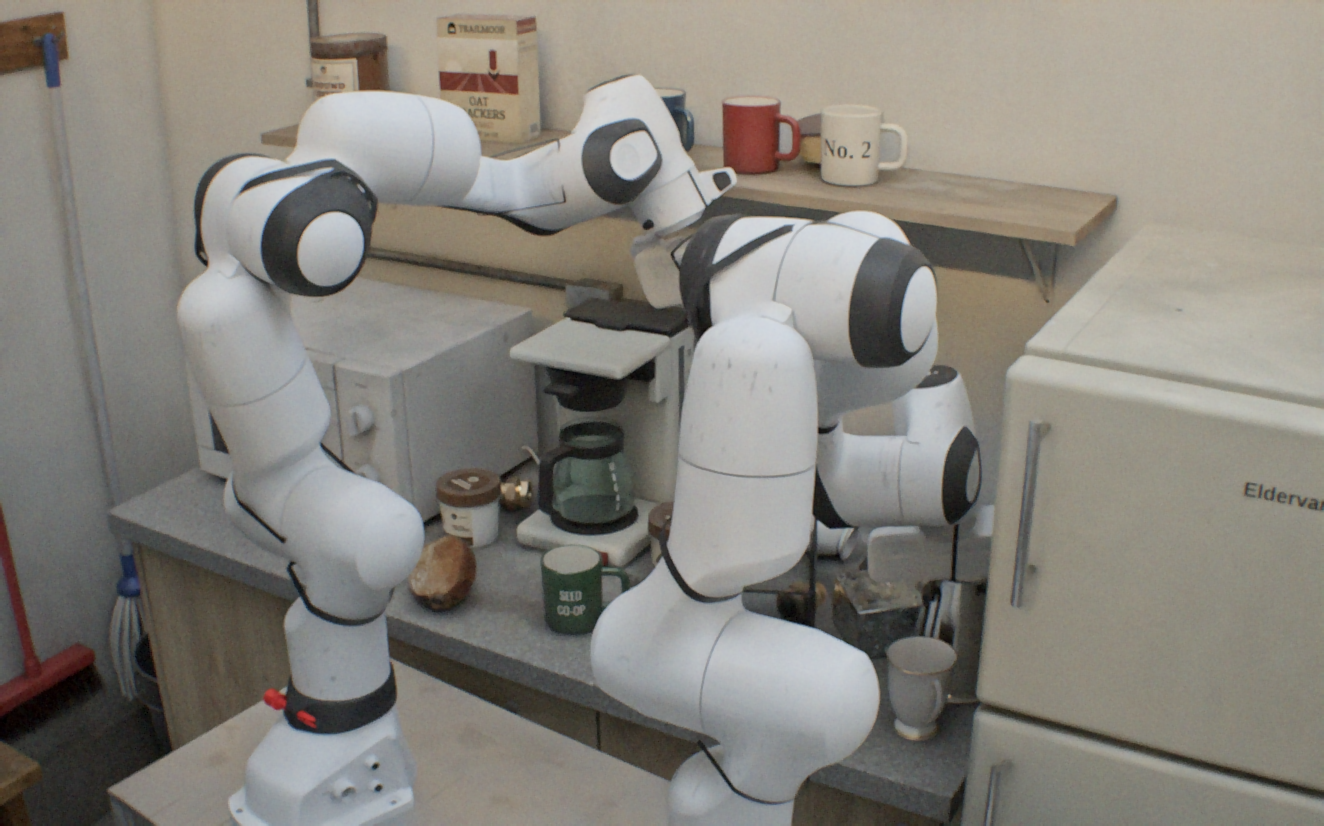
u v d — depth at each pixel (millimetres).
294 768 1467
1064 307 1400
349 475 1431
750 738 1117
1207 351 1275
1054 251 1881
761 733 1109
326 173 1252
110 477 2696
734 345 1066
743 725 1116
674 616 1128
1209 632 1228
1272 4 1625
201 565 2114
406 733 1662
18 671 2647
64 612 2731
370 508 1376
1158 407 1189
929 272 1108
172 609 2271
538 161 1564
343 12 2399
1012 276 1929
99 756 2837
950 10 1848
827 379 1314
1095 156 1811
